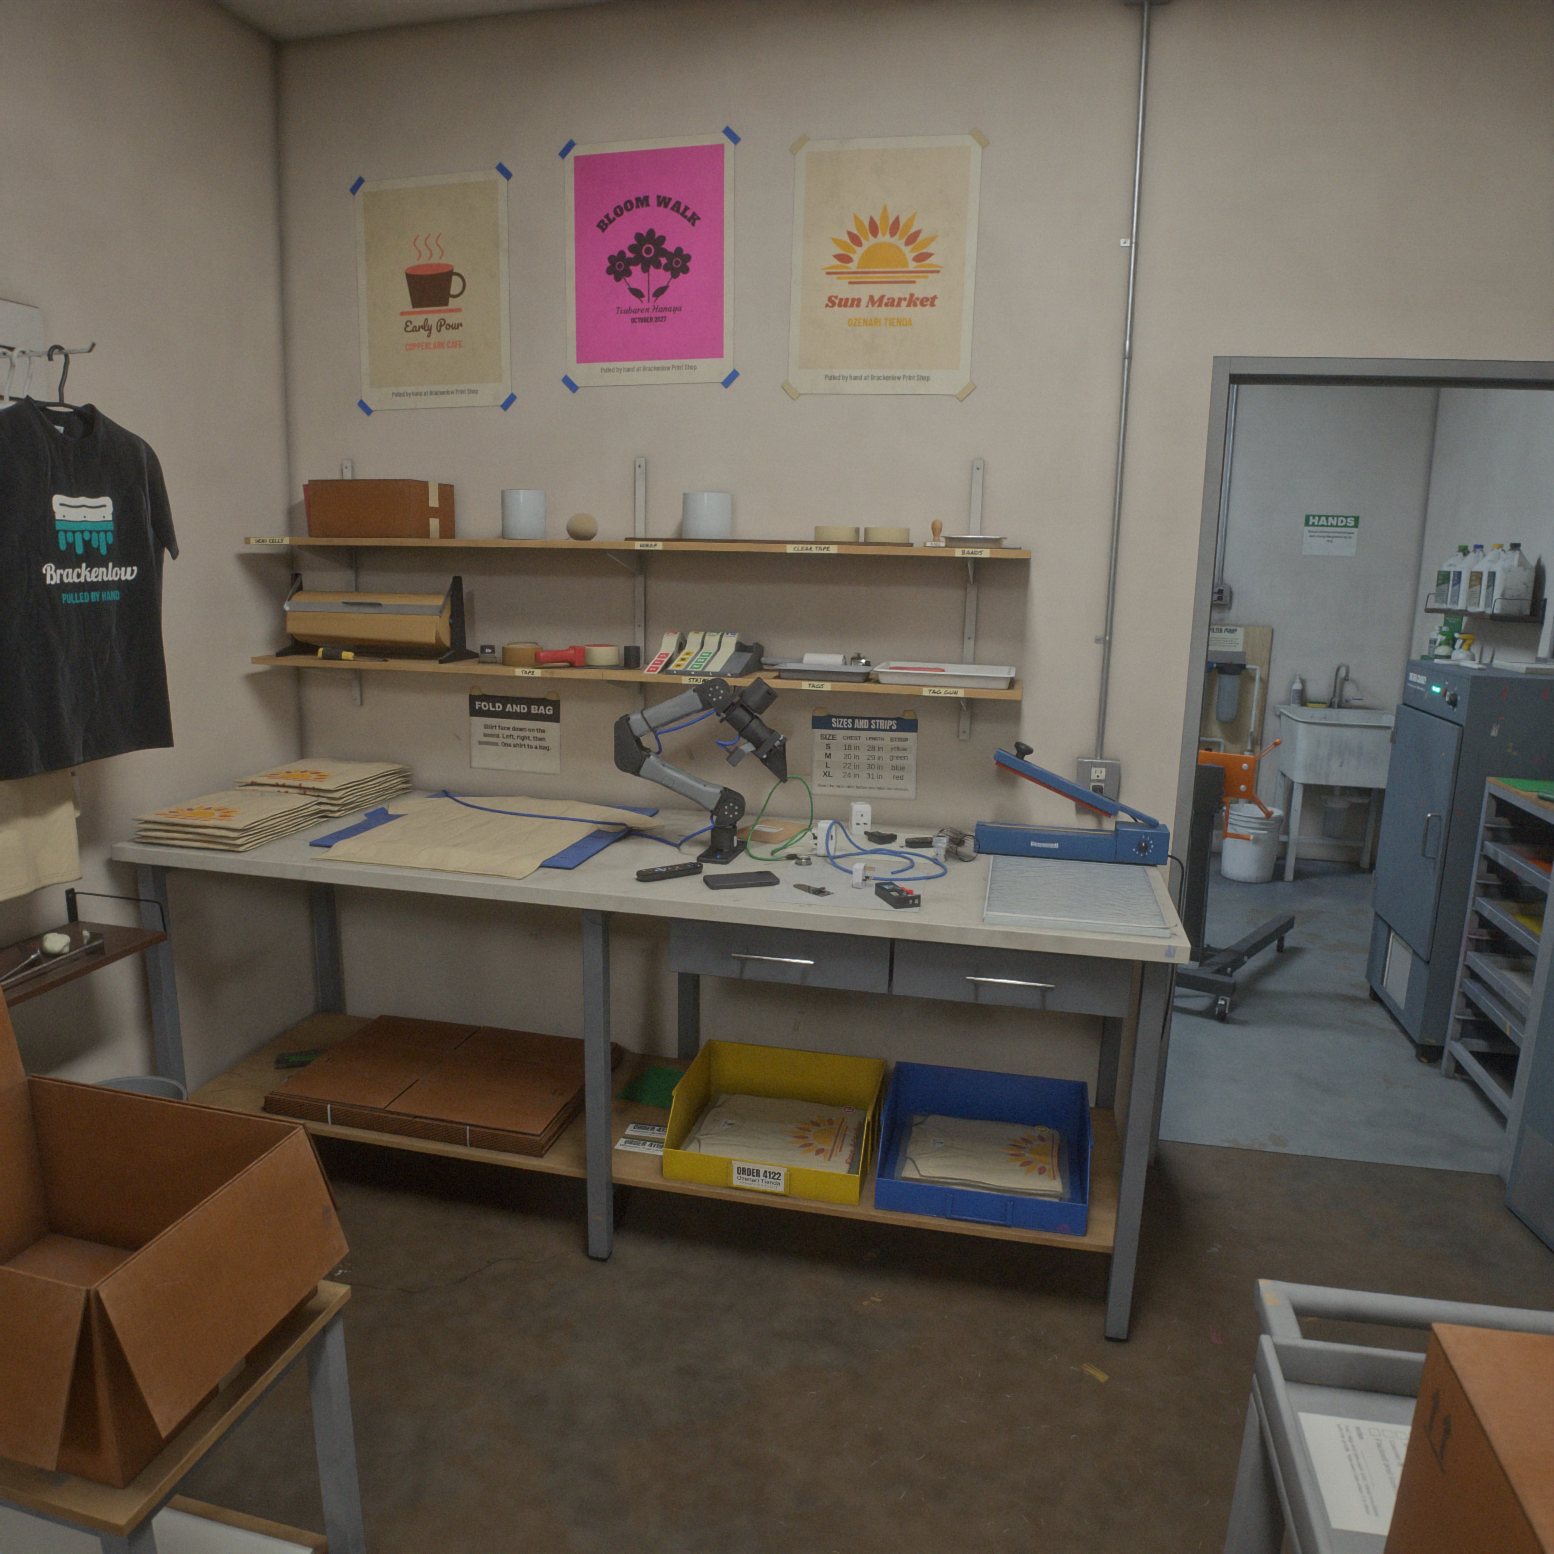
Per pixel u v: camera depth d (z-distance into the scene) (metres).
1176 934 2.093
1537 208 2.349
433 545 2.768
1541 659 4.231
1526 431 4.549
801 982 2.255
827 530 2.669
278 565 3.117
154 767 2.703
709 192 2.734
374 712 3.209
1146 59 2.453
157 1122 1.457
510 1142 2.566
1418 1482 0.773
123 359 2.507
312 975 3.399
